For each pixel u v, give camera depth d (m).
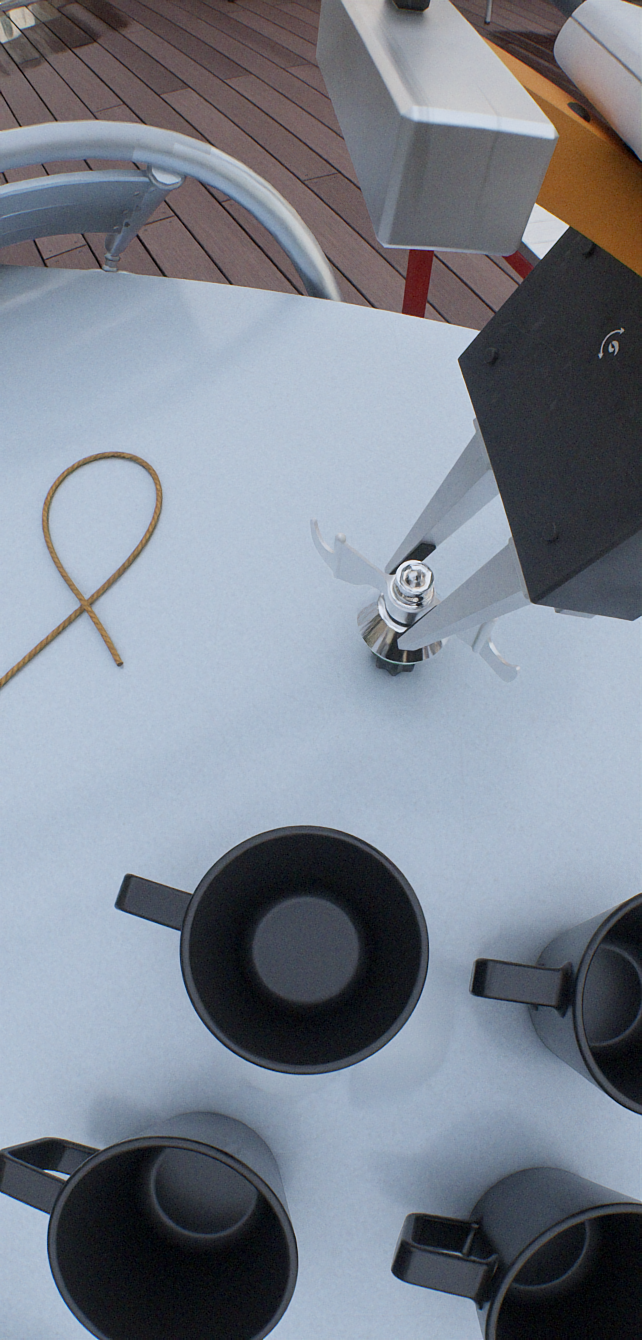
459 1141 0.273
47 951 0.310
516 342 0.219
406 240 0.099
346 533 0.408
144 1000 0.301
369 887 0.272
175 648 0.377
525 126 0.081
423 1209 0.260
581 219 0.127
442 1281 0.192
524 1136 0.273
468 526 0.411
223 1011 0.235
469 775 0.347
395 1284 0.244
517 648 0.377
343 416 0.448
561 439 0.199
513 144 0.084
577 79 0.114
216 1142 0.210
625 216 0.127
